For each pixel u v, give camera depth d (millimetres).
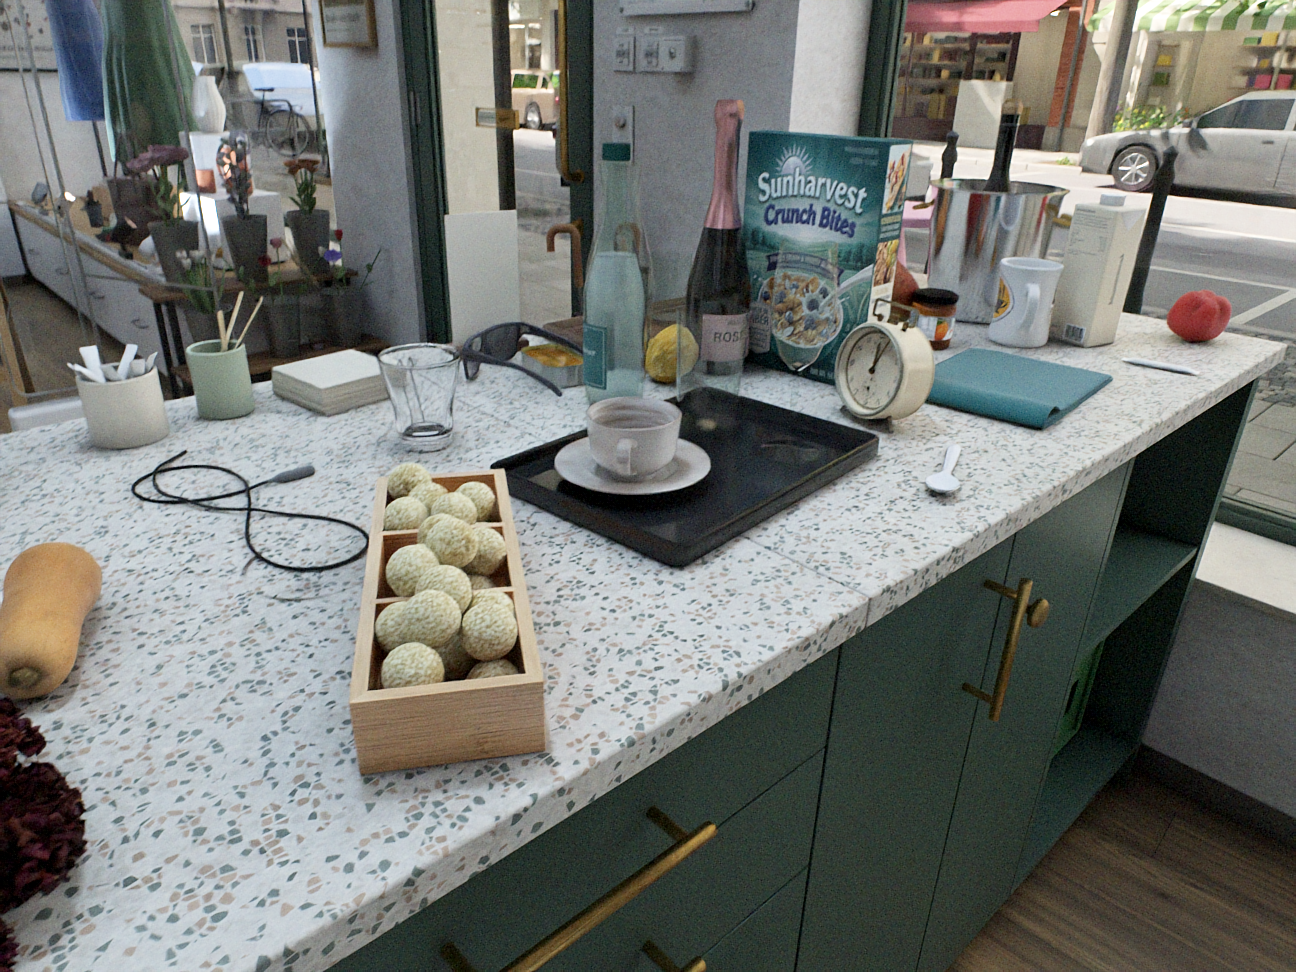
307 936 407
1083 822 1705
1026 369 1214
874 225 1047
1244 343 1406
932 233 1482
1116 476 1080
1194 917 1512
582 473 832
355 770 503
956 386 1094
